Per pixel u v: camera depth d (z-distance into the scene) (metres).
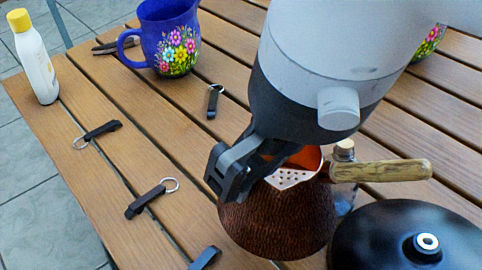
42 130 0.718
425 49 0.599
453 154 0.506
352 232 0.444
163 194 0.561
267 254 0.397
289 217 0.364
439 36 0.587
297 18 0.197
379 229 0.432
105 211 0.562
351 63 0.197
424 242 0.397
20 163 1.778
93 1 2.773
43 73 0.727
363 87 0.211
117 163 0.621
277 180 0.351
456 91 0.577
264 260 0.466
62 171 0.635
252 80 0.273
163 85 0.735
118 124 0.671
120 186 0.588
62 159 0.654
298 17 0.196
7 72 2.350
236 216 0.400
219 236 0.499
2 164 1.798
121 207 0.561
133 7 2.587
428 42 0.589
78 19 2.637
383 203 0.464
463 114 0.546
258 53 0.254
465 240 0.402
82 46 0.896
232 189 0.310
